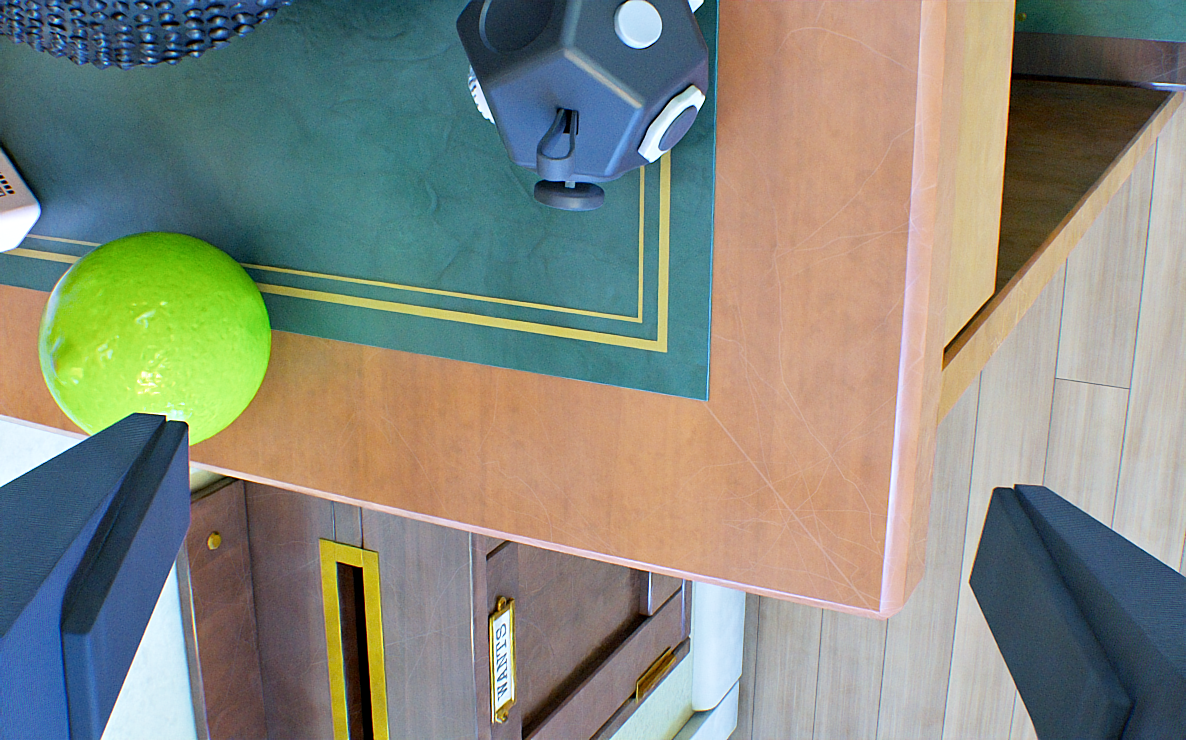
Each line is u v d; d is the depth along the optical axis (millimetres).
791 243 300
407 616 680
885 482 305
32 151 392
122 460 111
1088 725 102
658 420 326
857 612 320
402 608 680
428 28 324
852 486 309
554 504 345
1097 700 101
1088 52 916
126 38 282
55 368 319
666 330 318
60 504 101
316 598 703
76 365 319
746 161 300
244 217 363
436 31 324
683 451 325
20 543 94
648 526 335
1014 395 1231
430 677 684
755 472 319
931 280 294
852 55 283
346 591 702
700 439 323
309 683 723
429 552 663
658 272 315
